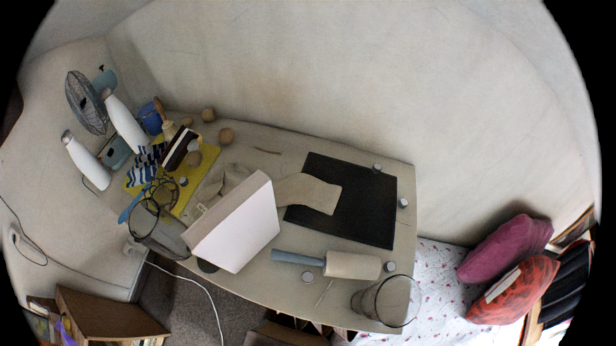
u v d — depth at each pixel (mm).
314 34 312
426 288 645
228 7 284
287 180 456
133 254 781
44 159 219
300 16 284
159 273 989
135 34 339
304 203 421
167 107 628
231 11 293
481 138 330
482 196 467
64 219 356
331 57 345
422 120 382
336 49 326
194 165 448
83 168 318
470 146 365
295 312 304
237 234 250
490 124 288
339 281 338
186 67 450
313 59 361
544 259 230
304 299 319
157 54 415
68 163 364
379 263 312
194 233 193
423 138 420
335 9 254
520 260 349
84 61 279
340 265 312
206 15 303
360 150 522
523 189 338
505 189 389
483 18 124
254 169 476
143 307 831
